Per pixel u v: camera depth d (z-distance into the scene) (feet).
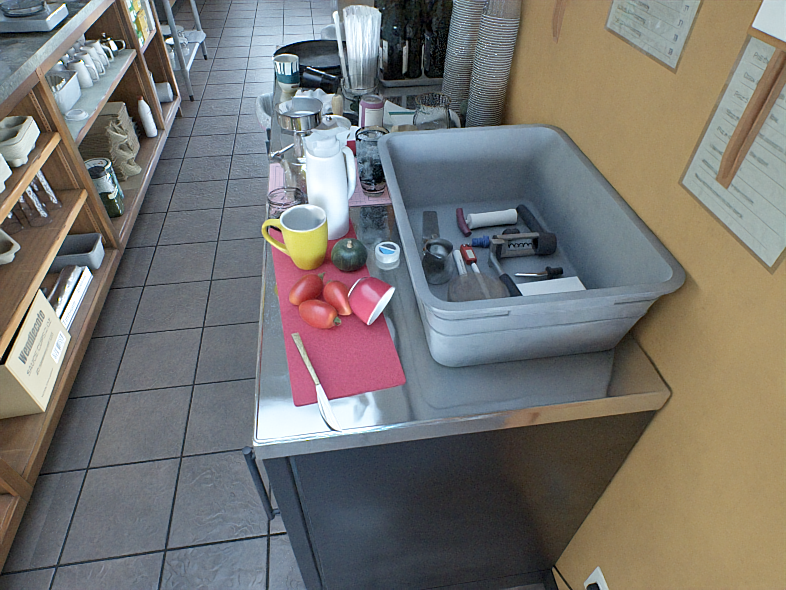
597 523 3.597
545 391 2.616
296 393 2.584
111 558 4.897
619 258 2.842
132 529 5.089
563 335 2.612
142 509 5.235
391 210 3.808
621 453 3.045
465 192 3.786
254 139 11.203
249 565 4.850
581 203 3.211
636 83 2.695
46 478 5.474
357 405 2.548
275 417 2.494
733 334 2.196
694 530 2.572
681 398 2.573
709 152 2.229
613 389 2.628
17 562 4.862
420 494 3.040
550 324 2.510
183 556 4.906
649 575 3.012
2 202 5.129
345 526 3.205
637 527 3.090
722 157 2.093
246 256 8.236
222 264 8.086
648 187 2.676
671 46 2.402
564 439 2.817
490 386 2.637
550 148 3.587
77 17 6.788
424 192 3.737
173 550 4.952
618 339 2.733
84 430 5.902
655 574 2.950
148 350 6.782
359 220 3.712
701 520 2.513
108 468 5.561
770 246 1.965
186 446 5.757
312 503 2.917
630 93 2.754
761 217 1.993
